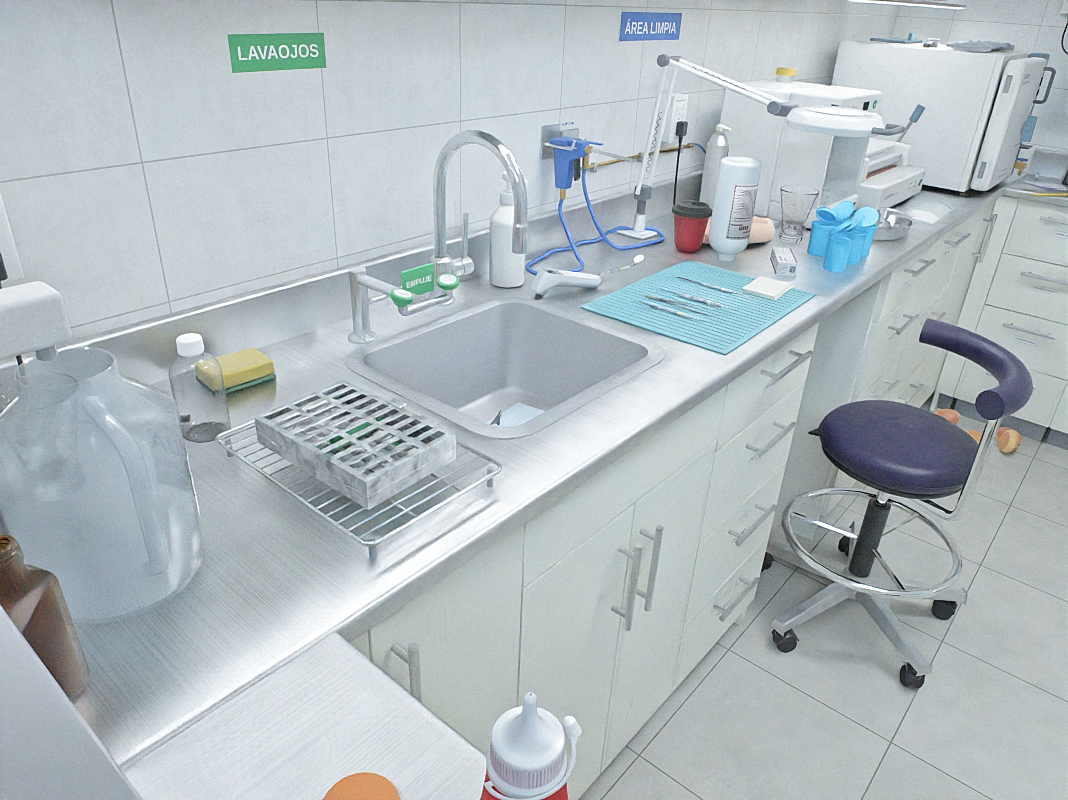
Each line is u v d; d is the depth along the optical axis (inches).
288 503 33.80
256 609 28.04
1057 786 61.91
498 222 56.73
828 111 56.73
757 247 71.50
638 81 71.18
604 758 57.13
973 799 60.69
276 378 44.30
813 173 74.71
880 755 64.09
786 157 75.91
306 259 49.88
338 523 30.98
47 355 24.54
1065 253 100.31
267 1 42.10
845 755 64.00
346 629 27.73
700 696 68.97
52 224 37.65
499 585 36.69
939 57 90.60
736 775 62.00
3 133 34.77
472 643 36.60
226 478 35.29
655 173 78.86
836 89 77.09
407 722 24.00
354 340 48.91
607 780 61.20
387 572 30.11
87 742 11.73
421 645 33.33
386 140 51.53
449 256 54.60
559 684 46.10
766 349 51.42
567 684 47.02
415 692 31.62
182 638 26.65
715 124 84.96
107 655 25.82
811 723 66.77
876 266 67.88
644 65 71.05
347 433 34.77
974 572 85.54
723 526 59.99
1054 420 107.98
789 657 73.47
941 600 78.21
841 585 75.68
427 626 33.19
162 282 42.99
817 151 73.73
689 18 74.08
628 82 70.05
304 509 33.47
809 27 94.86
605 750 56.68
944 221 83.45
